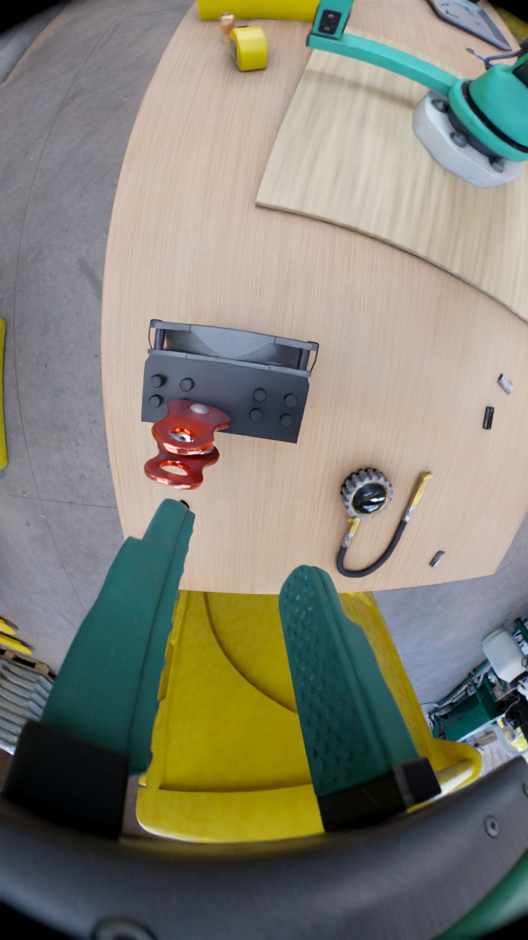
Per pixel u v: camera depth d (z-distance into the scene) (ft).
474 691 8.711
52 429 3.812
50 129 1.461
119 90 1.355
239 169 0.736
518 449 1.332
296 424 0.706
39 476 4.121
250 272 0.939
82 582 5.198
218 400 0.669
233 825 0.782
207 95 0.512
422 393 1.176
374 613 3.907
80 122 1.574
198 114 0.570
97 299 3.112
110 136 1.895
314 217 0.838
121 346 1.013
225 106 0.559
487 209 0.754
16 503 4.308
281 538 1.445
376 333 1.061
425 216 0.803
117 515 4.531
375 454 1.285
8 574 5.117
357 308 1.017
